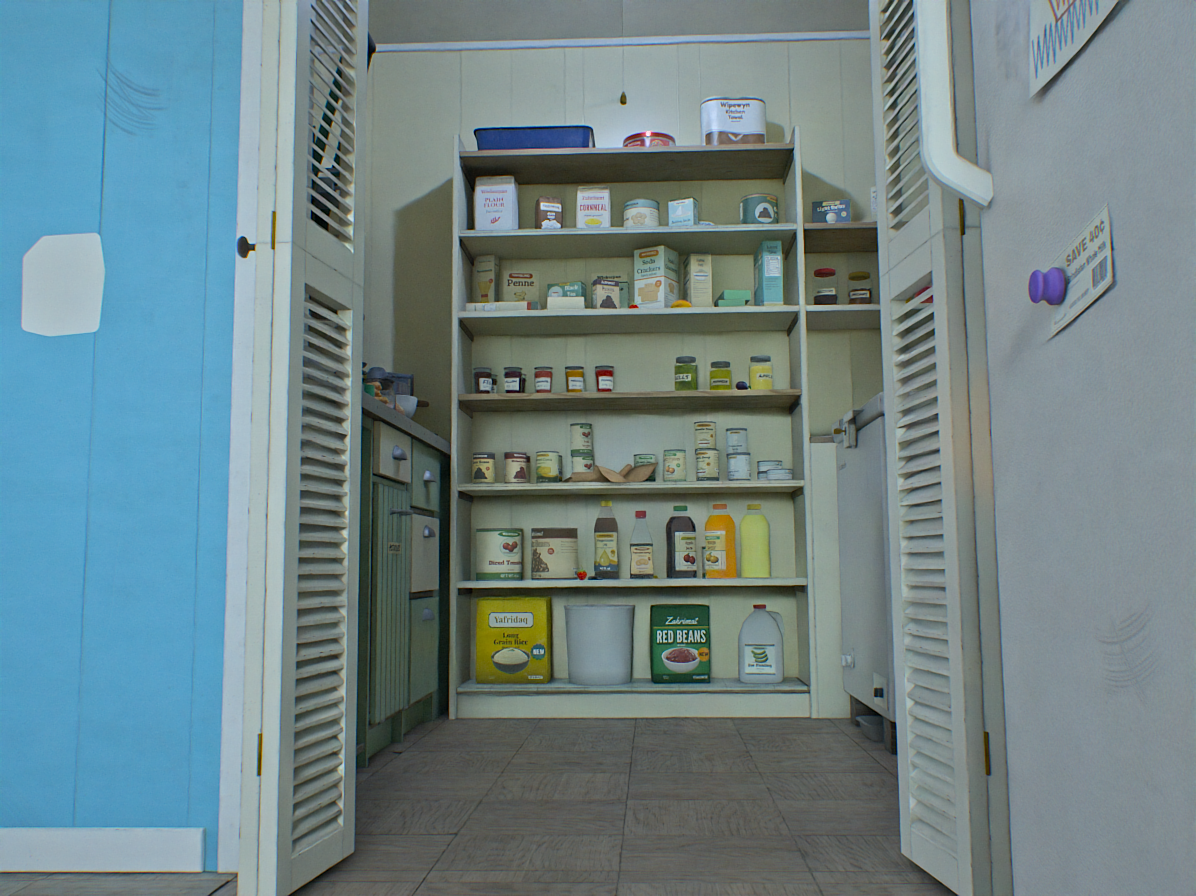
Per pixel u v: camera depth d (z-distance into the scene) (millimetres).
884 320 1903
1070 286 841
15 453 1889
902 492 1839
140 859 1791
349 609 1865
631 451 3955
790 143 3737
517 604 3701
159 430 1883
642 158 3815
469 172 3935
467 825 2101
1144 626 726
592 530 3929
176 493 1869
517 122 4113
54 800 1820
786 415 3946
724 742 3058
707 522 3705
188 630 1842
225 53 1955
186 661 1836
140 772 1819
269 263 1684
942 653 1652
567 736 3189
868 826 2065
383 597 2847
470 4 3870
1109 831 787
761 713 3556
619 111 4101
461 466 3751
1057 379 875
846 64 4084
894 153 1907
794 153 3744
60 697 1839
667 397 3672
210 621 1842
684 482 3622
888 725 2864
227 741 1807
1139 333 728
